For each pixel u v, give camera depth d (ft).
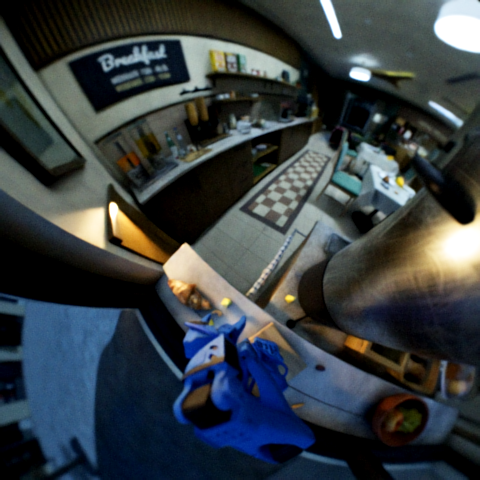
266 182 6.528
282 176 6.765
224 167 3.698
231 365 0.238
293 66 3.578
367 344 0.559
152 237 1.613
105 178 1.400
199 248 4.717
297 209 5.289
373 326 0.270
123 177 2.626
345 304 0.445
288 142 6.105
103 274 0.527
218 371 0.220
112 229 0.640
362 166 7.601
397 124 5.761
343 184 3.832
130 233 0.974
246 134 3.831
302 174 6.802
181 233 3.809
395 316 0.185
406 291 0.167
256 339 0.678
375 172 2.950
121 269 0.652
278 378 0.416
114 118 1.420
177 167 2.788
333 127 12.687
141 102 1.655
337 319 0.513
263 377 0.309
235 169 4.181
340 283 0.515
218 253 4.528
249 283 3.856
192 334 0.392
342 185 3.836
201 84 2.373
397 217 0.265
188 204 3.416
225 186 4.323
